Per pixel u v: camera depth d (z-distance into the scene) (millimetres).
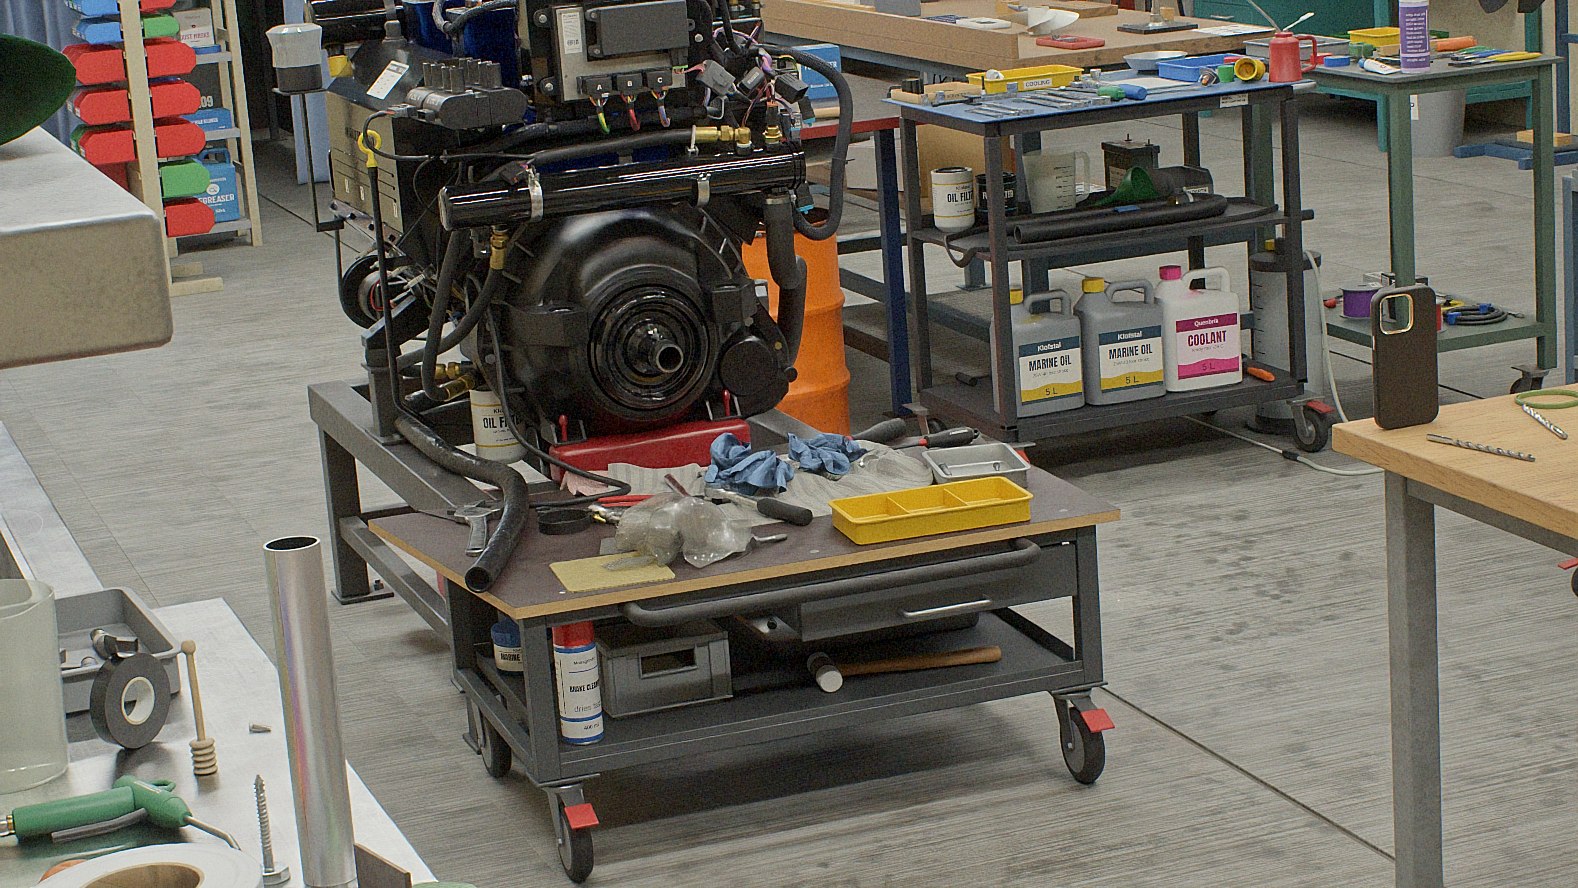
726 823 4768
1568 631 5402
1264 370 6831
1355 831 4529
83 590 2980
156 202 10009
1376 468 6607
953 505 4763
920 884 4454
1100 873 4443
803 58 5242
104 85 10216
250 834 2253
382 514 6212
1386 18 11131
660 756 4591
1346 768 4798
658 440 5165
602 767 4564
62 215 379
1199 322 6733
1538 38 11383
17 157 445
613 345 5073
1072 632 5625
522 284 5119
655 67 4985
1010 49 7047
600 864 4633
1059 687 4790
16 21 12033
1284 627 5555
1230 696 5192
